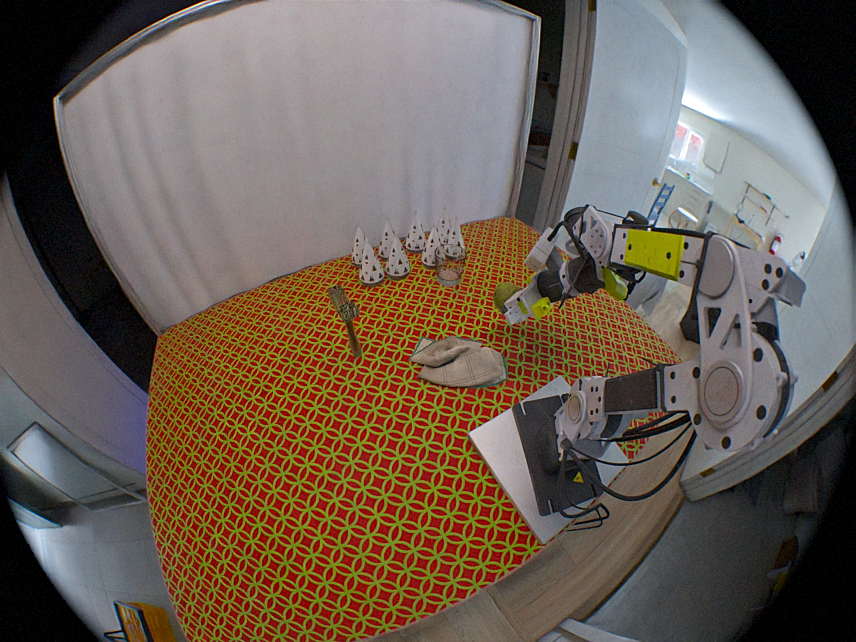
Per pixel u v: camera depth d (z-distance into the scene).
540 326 0.631
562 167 1.069
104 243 0.344
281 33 0.289
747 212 2.049
